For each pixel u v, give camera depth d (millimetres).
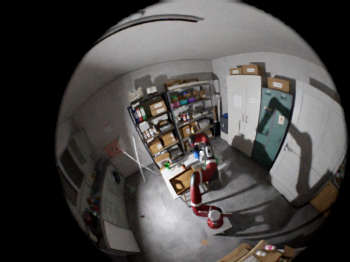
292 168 998
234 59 1608
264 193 1448
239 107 1882
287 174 1115
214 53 1537
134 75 1348
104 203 772
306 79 505
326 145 318
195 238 1017
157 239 947
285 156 1106
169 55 1255
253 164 2112
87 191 629
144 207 1521
